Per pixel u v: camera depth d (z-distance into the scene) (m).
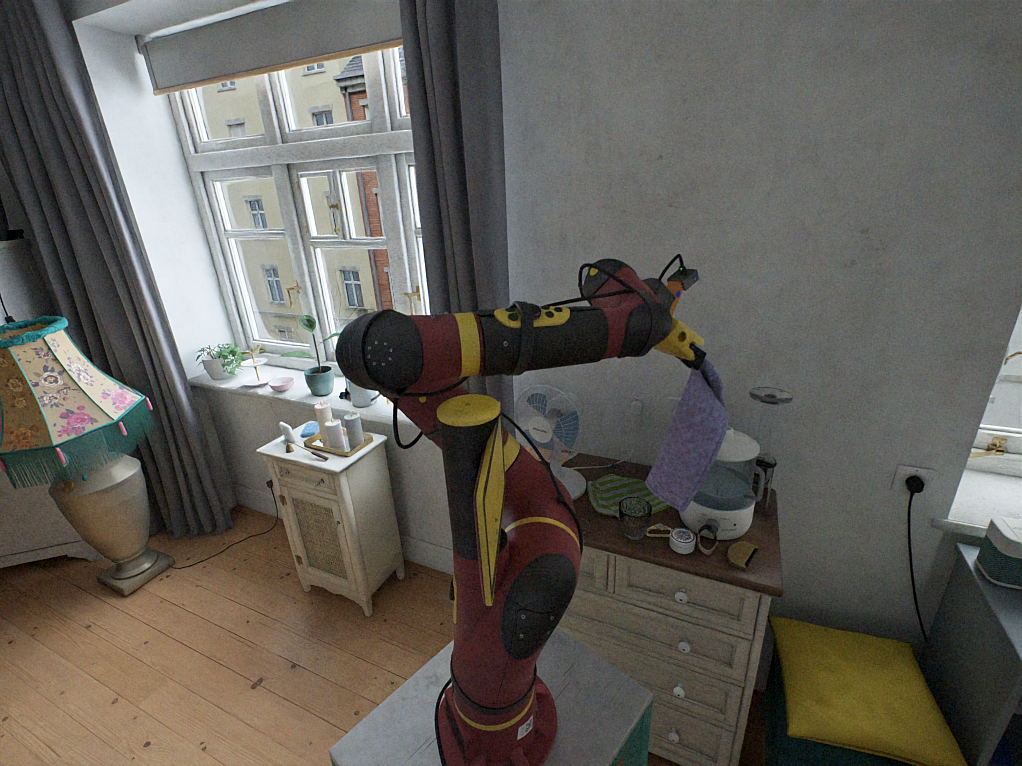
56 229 2.168
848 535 1.396
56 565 2.472
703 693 1.299
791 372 1.305
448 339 0.616
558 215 1.419
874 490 1.323
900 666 1.242
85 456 1.940
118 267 2.200
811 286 1.214
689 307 1.356
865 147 1.076
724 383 1.390
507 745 0.761
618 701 0.861
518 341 0.638
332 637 1.990
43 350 1.863
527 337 0.638
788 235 1.196
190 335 2.550
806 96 1.088
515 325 0.640
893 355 1.193
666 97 1.201
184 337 2.524
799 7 1.040
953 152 1.020
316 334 2.475
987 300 1.082
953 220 1.058
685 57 1.156
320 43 1.795
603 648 1.391
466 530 0.643
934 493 1.264
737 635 1.179
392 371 0.604
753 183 1.188
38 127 2.002
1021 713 0.999
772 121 1.129
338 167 2.087
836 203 1.133
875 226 1.118
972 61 0.962
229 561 2.440
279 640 1.988
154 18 1.989
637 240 1.351
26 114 2.027
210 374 2.506
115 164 2.185
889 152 1.062
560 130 1.333
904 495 1.296
